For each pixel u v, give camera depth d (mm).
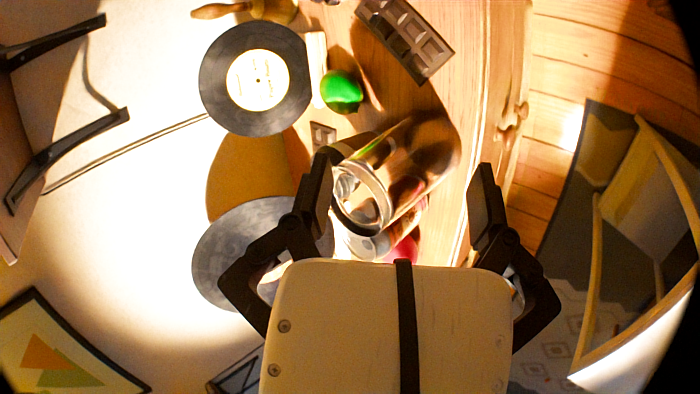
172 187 459
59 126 278
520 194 992
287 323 94
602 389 207
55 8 206
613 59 493
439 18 245
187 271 526
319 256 118
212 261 444
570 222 831
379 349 81
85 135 314
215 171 516
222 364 676
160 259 473
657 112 406
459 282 94
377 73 339
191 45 403
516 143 838
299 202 143
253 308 113
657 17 266
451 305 88
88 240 353
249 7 356
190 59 411
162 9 341
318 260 111
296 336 89
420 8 254
